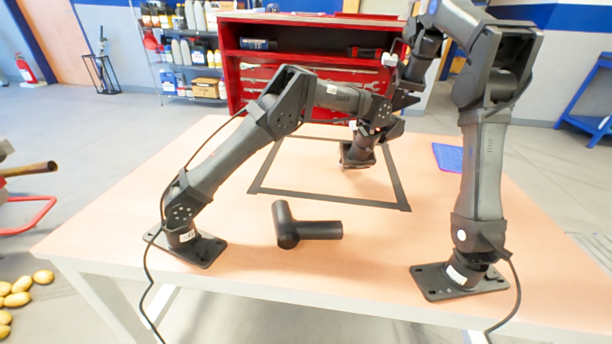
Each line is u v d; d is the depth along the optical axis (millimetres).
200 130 1037
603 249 1434
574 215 1768
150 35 2766
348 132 1087
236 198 679
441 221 639
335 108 513
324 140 1009
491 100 405
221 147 469
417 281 481
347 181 771
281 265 508
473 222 410
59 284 1175
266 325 1064
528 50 390
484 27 376
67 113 2915
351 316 1111
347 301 468
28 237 1396
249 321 1074
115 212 614
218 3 2594
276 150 919
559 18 2584
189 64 2958
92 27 3256
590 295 483
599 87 2888
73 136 2437
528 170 2276
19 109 2951
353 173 811
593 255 1412
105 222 585
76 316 1060
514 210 689
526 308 455
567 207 1842
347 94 502
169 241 506
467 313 442
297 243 527
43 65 3694
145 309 1097
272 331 1045
